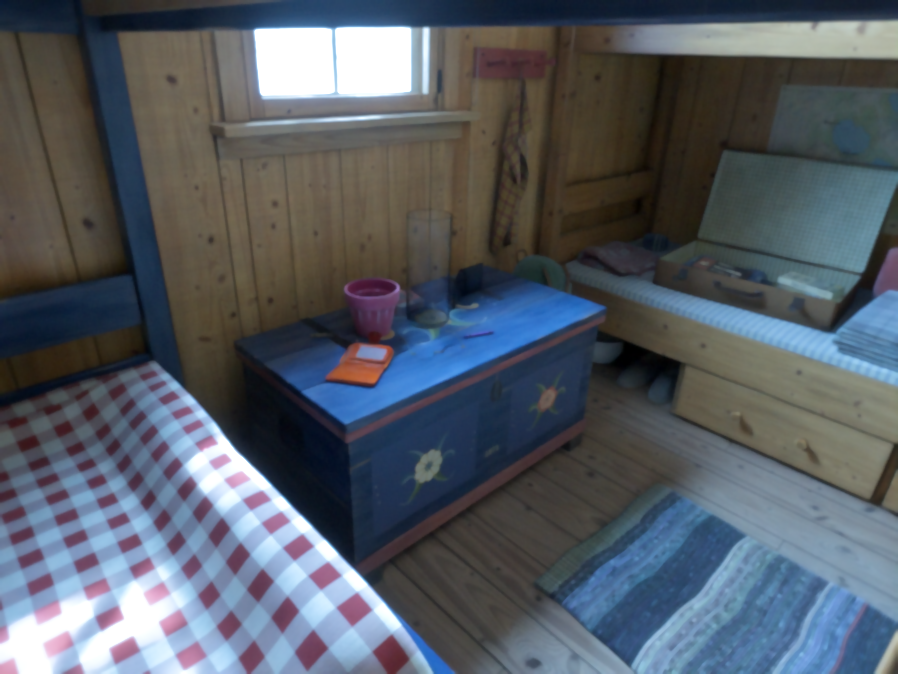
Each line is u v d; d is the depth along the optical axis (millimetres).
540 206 2354
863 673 1246
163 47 1256
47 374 1311
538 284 1924
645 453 1935
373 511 1339
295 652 658
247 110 1408
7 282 1202
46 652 698
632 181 2619
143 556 832
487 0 444
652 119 2744
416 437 1358
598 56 2299
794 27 1537
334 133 1591
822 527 1646
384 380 1332
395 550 1436
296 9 624
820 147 2272
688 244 2369
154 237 1273
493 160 2077
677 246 2677
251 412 1582
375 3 533
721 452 1951
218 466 900
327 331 1550
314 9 601
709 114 2539
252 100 1425
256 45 1389
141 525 883
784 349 1795
